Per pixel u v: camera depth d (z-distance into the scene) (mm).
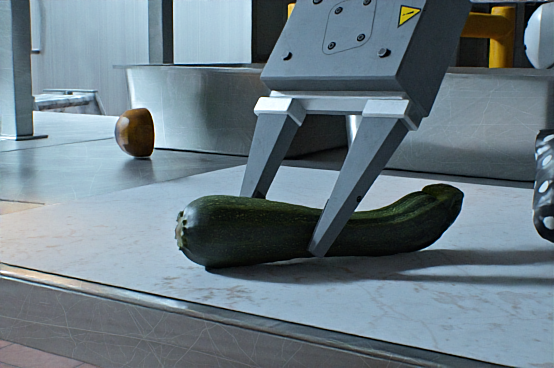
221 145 926
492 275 437
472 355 322
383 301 390
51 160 872
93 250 482
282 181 742
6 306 442
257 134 506
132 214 588
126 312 397
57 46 3383
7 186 707
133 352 398
